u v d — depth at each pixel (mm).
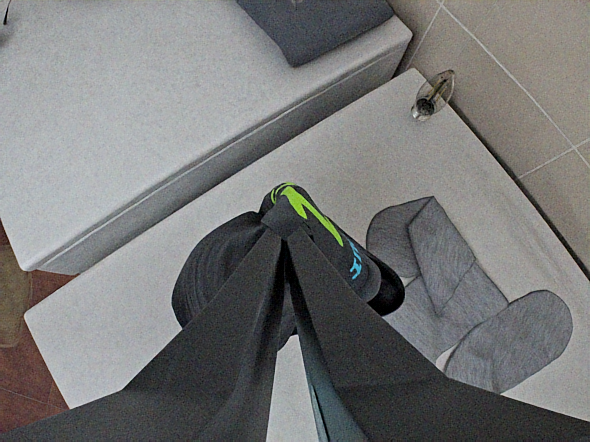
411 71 424
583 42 296
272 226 89
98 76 401
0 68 398
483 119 475
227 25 433
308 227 95
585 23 283
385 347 51
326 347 51
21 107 383
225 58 418
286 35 391
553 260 366
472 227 371
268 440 300
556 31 314
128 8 434
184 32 426
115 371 307
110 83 399
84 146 374
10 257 1127
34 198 353
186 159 378
